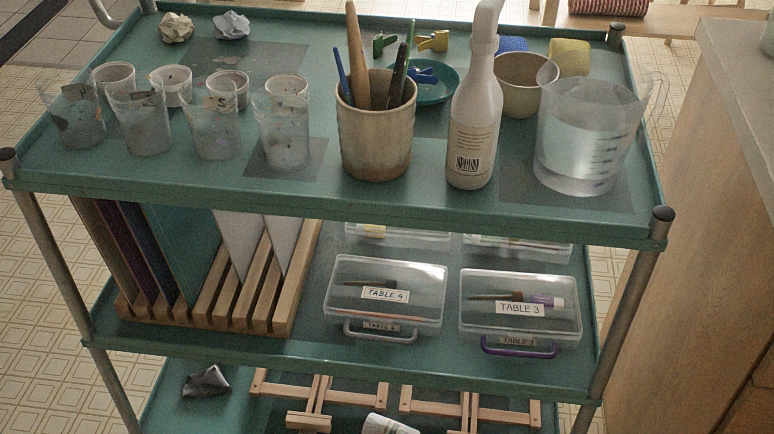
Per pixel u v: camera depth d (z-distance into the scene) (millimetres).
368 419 1362
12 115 2523
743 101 991
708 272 1072
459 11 3156
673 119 2529
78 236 2060
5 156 878
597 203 871
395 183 898
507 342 1130
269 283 1176
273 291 1163
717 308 1024
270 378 1498
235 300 1169
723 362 985
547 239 845
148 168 918
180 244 1100
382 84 901
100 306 1189
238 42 1170
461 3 3216
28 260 1987
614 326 948
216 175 908
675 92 2664
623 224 817
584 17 2628
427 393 1473
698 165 1160
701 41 1168
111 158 933
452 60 1130
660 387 1246
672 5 2708
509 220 832
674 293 1218
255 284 1174
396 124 835
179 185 866
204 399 1459
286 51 1148
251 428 1410
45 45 2904
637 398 1378
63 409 1631
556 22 2597
